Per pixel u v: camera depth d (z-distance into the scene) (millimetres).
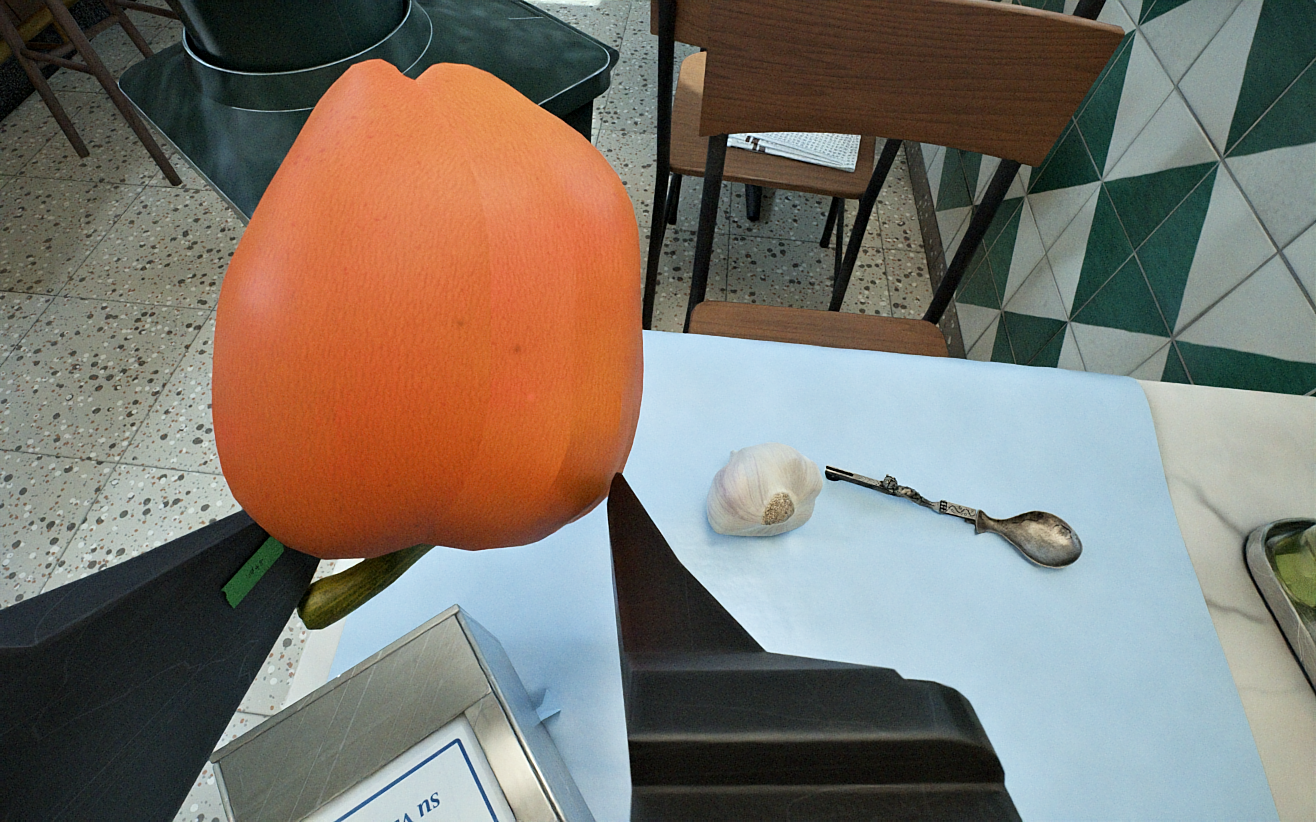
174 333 1343
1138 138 818
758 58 601
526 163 84
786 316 835
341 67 732
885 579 355
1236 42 671
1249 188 641
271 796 215
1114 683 327
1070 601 351
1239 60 666
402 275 78
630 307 96
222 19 669
